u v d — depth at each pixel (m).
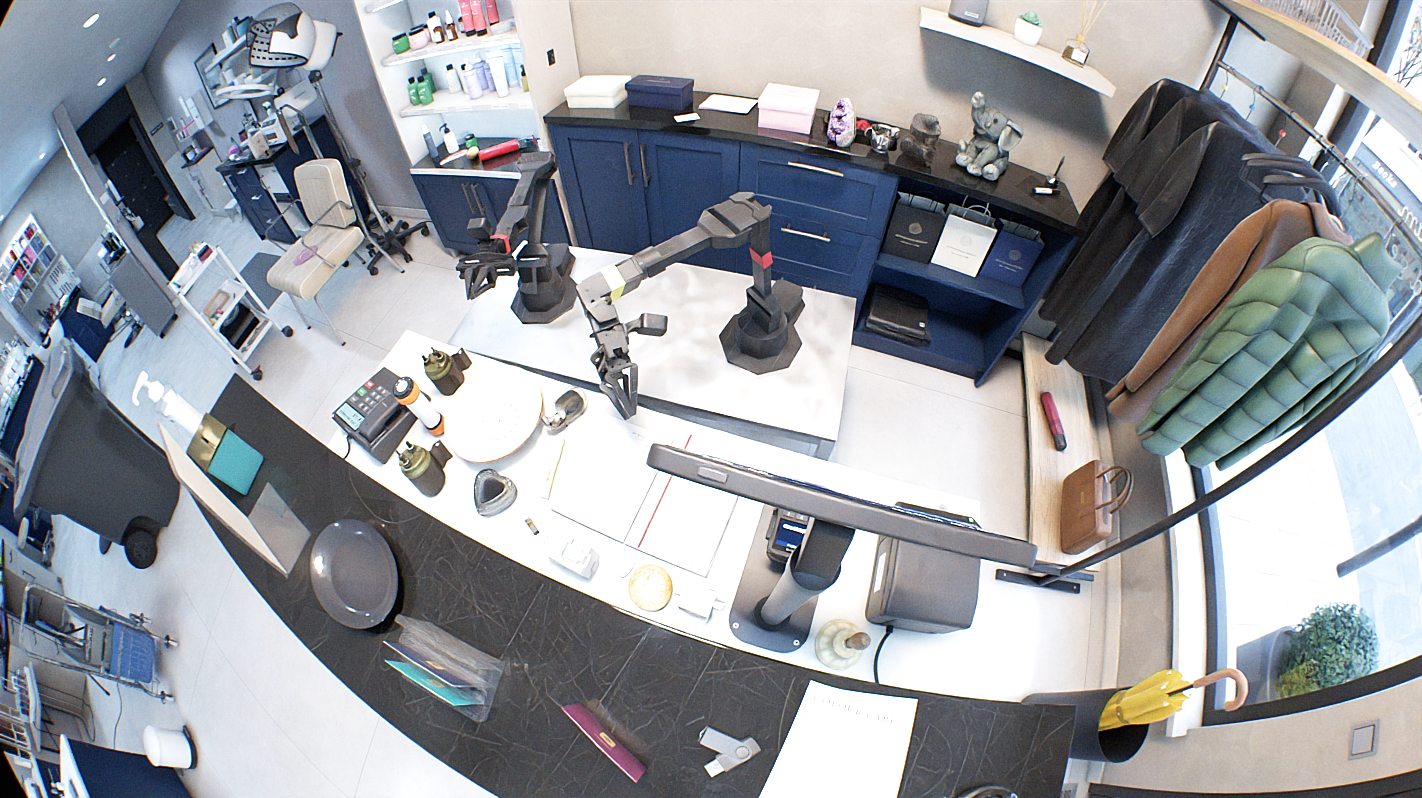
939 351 1.827
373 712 1.011
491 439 0.827
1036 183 1.248
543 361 1.147
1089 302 1.119
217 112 1.909
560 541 0.656
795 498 0.261
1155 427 0.829
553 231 1.864
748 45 1.300
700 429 0.866
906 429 1.750
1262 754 0.361
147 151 2.046
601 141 1.438
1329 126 0.436
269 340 1.919
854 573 0.721
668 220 1.664
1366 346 0.330
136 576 0.903
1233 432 0.683
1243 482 0.602
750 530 0.760
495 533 0.729
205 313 1.418
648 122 1.317
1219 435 0.716
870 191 1.323
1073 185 1.288
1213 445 0.741
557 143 1.476
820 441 1.076
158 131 1.998
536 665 0.355
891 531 0.252
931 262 1.577
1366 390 0.288
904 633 0.661
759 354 1.141
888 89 1.291
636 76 1.372
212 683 0.821
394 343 1.917
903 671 0.625
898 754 0.317
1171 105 0.793
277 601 0.335
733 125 1.301
